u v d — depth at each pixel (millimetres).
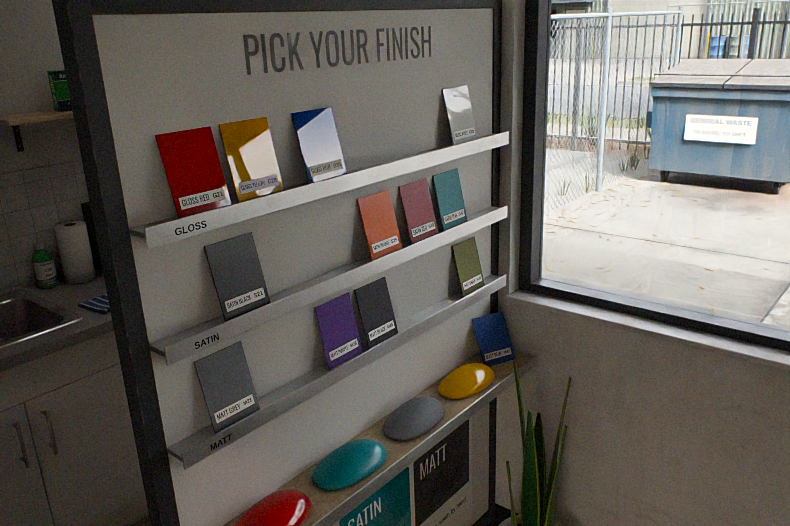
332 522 1570
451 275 2083
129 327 1266
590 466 2276
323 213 1610
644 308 2065
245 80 1371
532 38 2050
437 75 1848
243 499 1581
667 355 1994
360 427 1873
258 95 1402
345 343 1714
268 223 1486
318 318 1650
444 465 2261
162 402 1360
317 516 1562
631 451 2160
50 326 2334
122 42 1163
